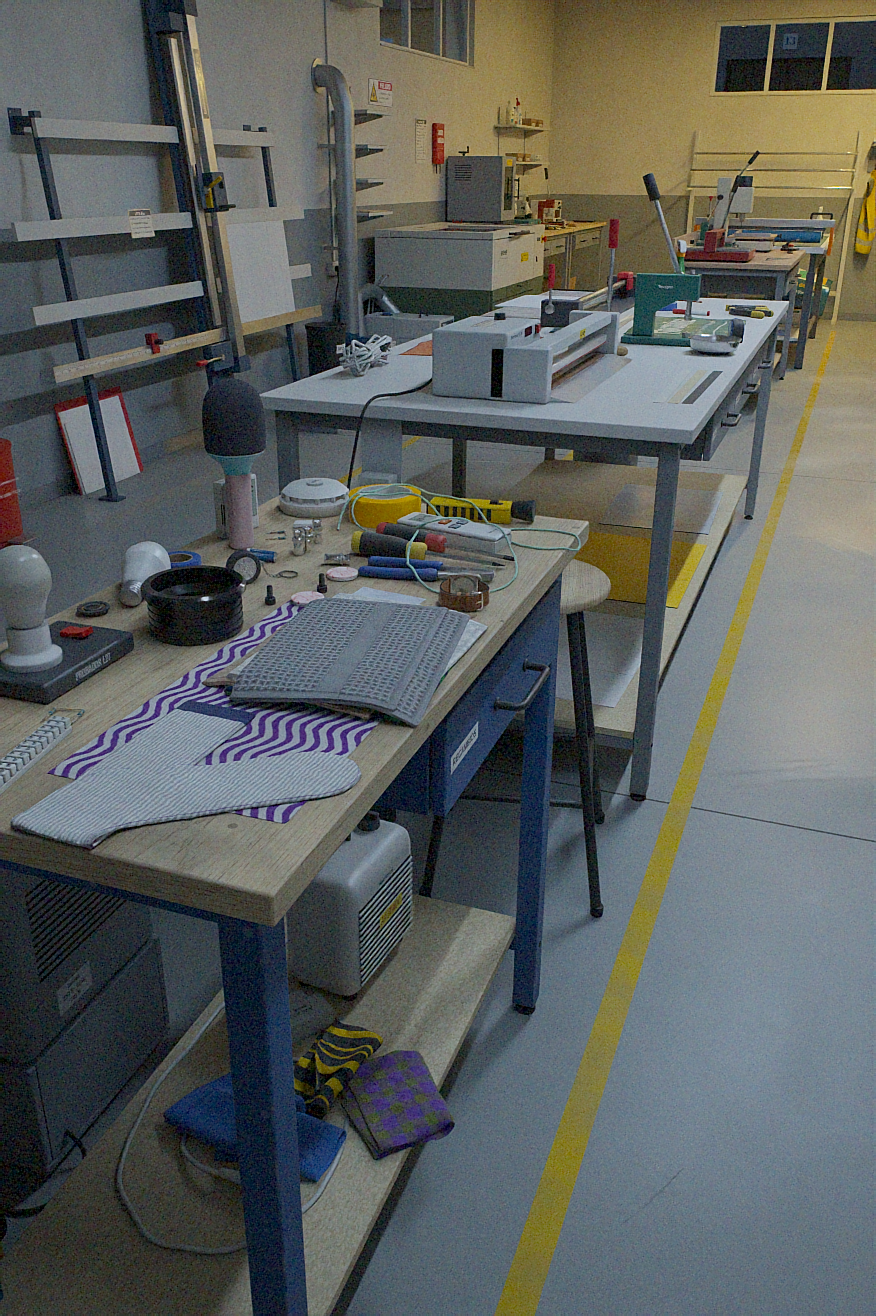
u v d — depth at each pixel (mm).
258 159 6273
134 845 857
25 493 4860
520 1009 1978
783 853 2448
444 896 2297
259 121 6224
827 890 2323
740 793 2683
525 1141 1719
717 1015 1978
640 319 3331
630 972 2082
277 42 6281
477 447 6013
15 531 4341
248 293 5952
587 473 4790
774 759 2839
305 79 6638
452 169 8909
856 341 9838
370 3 6865
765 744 2913
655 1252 1544
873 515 4859
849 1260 1534
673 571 3613
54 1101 1624
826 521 4773
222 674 1130
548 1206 1611
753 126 10863
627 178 11440
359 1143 1490
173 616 1202
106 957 1697
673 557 3744
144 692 1107
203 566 1285
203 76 5662
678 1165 1679
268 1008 895
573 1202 1618
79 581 4036
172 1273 1314
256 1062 919
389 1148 1464
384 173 7878
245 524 1505
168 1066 1616
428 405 2461
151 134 5109
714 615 3757
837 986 2049
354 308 7218
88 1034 1682
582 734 2135
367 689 1058
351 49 7134
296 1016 1663
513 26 9997
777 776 2760
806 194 10924
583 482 4652
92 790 917
